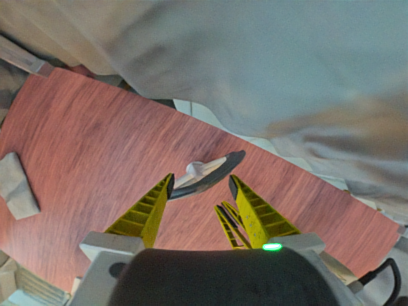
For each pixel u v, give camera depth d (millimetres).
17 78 202
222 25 72
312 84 70
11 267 831
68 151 246
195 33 86
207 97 215
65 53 189
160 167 261
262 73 90
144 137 257
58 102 240
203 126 264
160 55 121
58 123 242
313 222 288
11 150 231
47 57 220
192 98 240
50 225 245
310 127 141
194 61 128
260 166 273
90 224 253
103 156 252
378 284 275
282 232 78
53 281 244
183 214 266
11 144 231
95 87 246
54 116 240
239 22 63
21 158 235
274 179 276
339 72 51
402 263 261
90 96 246
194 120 262
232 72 118
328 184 287
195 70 146
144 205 90
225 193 270
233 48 89
